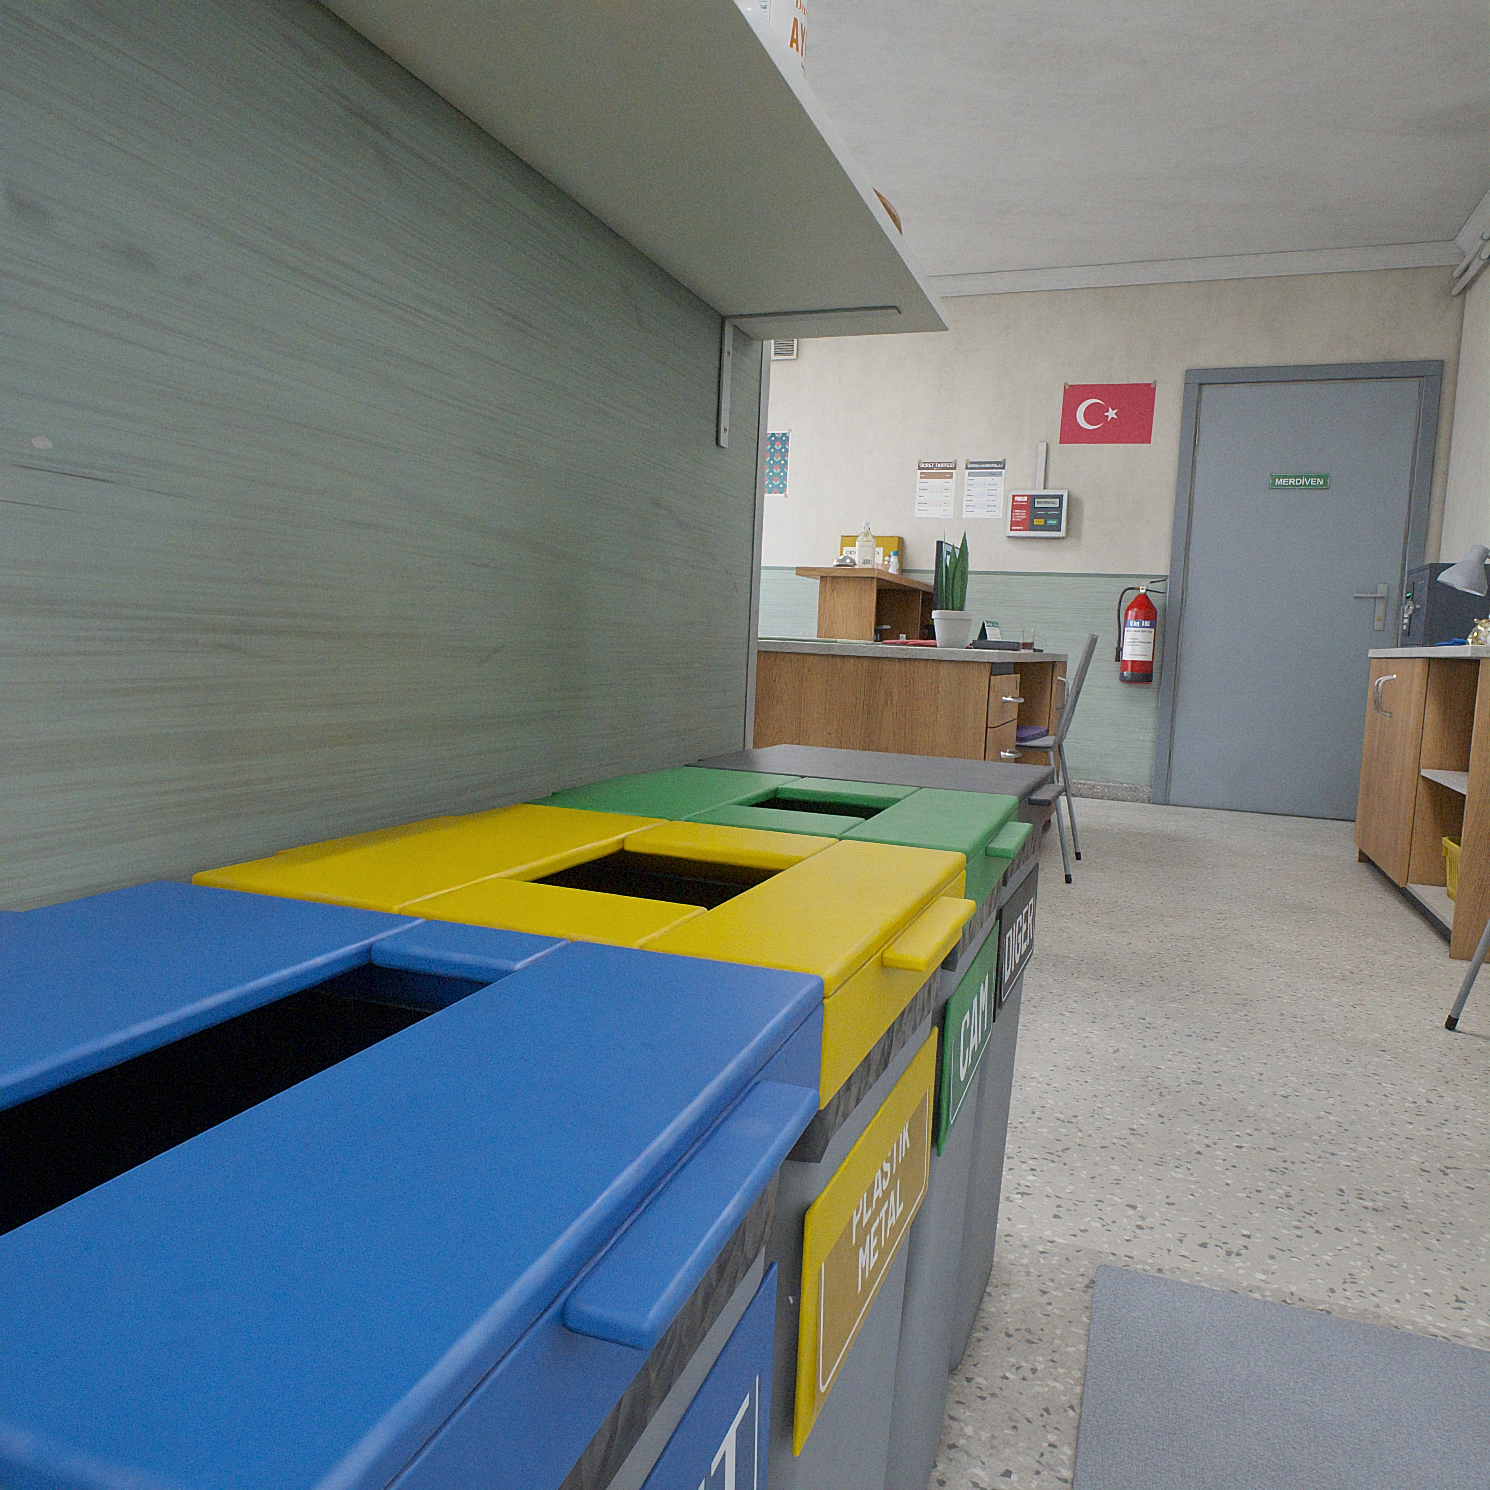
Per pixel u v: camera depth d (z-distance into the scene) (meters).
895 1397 0.834
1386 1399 1.141
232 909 0.516
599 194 0.972
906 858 0.716
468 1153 0.288
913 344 6.024
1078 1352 1.204
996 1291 1.312
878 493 6.146
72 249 0.552
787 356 6.253
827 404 6.212
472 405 0.872
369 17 0.704
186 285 0.616
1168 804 5.729
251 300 0.659
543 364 0.964
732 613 1.428
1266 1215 1.522
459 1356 0.210
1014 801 1.022
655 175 0.926
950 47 3.636
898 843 0.777
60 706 0.564
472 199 0.853
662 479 1.204
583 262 1.015
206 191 0.624
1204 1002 2.456
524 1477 0.236
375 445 0.771
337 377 0.731
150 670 0.613
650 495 1.180
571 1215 0.260
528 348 0.940
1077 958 2.764
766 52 0.724
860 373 6.136
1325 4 3.304
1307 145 4.207
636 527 1.155
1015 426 5.868
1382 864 3.762
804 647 2.997
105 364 0.573
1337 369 5.305
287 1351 0.207
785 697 3.047
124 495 0.590
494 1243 0.246
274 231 0.672
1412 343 5.216
